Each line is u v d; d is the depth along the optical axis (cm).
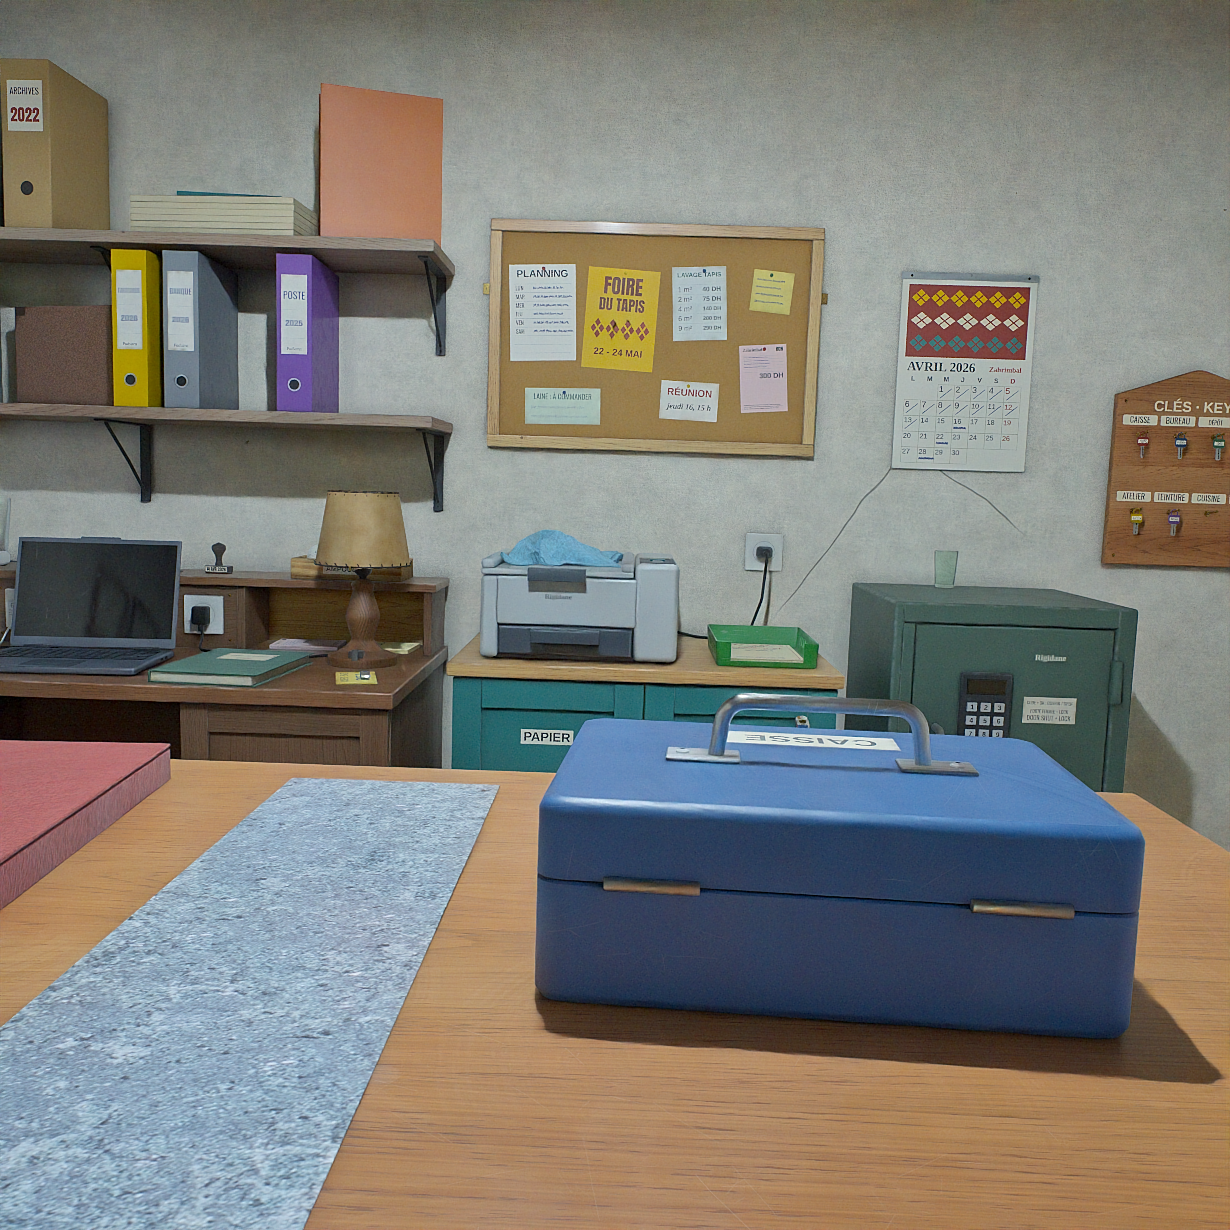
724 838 47.1
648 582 217.8
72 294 259.0
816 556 263.1
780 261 254.2
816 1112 41.0
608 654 219.4
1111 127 251.1
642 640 219.1
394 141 238.3
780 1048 45.6
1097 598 263.0
